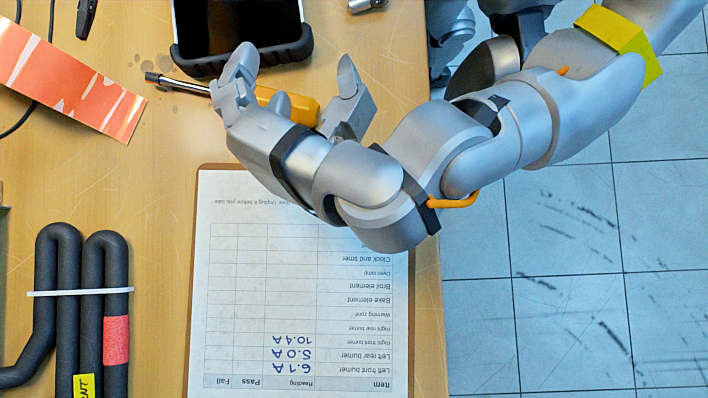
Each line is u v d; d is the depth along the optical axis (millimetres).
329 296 445
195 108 473
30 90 401
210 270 451
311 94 472
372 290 444
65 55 412
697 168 1347
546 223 1342
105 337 430
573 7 1409
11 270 461
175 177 466
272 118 300
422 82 470
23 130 476
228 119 316
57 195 468
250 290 448
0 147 475
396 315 441
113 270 436
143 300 454
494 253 1337
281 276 448
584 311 1313
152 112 474
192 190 464
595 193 1347
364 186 256
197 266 451
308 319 443
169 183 466
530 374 1299
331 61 475
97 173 469
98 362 433
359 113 323
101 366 436
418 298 447
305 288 446
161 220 462
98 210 465
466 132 253
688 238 1326
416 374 440
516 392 1295
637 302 1311
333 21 479
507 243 1339
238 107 324
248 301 446
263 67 464
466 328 1317
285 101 408
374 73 472
